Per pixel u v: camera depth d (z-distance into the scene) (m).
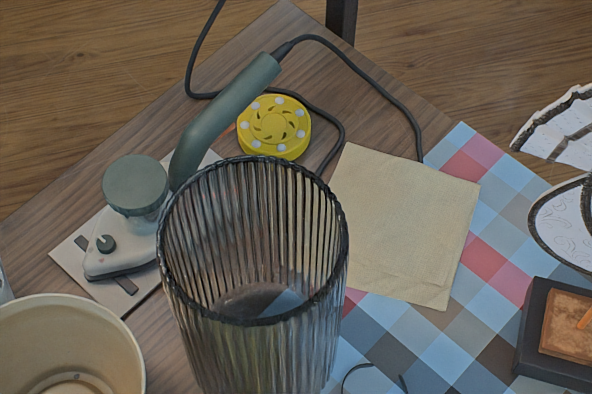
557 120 0.560
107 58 1.970
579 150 0.582
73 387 0.787
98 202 0.893
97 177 0.907
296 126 0.911
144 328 0.830
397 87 0.963
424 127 0.939
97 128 1.882
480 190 0.902
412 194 0.889
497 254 0.868
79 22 2.017
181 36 2.001
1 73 1.948
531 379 0.808
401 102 0.954
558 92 1.933
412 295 0.844
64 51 1.978
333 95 0.958
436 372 0.811
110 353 0.778
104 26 2.012
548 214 0.666
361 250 0.861
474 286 0.851
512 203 0.895
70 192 0.899
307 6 2.045
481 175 0.910
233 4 2.046
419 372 0.810
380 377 0.808
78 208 0.890
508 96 1.927
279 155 0.897
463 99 1.923
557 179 1.829
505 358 0.818
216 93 0.951
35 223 0.882
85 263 0.822
